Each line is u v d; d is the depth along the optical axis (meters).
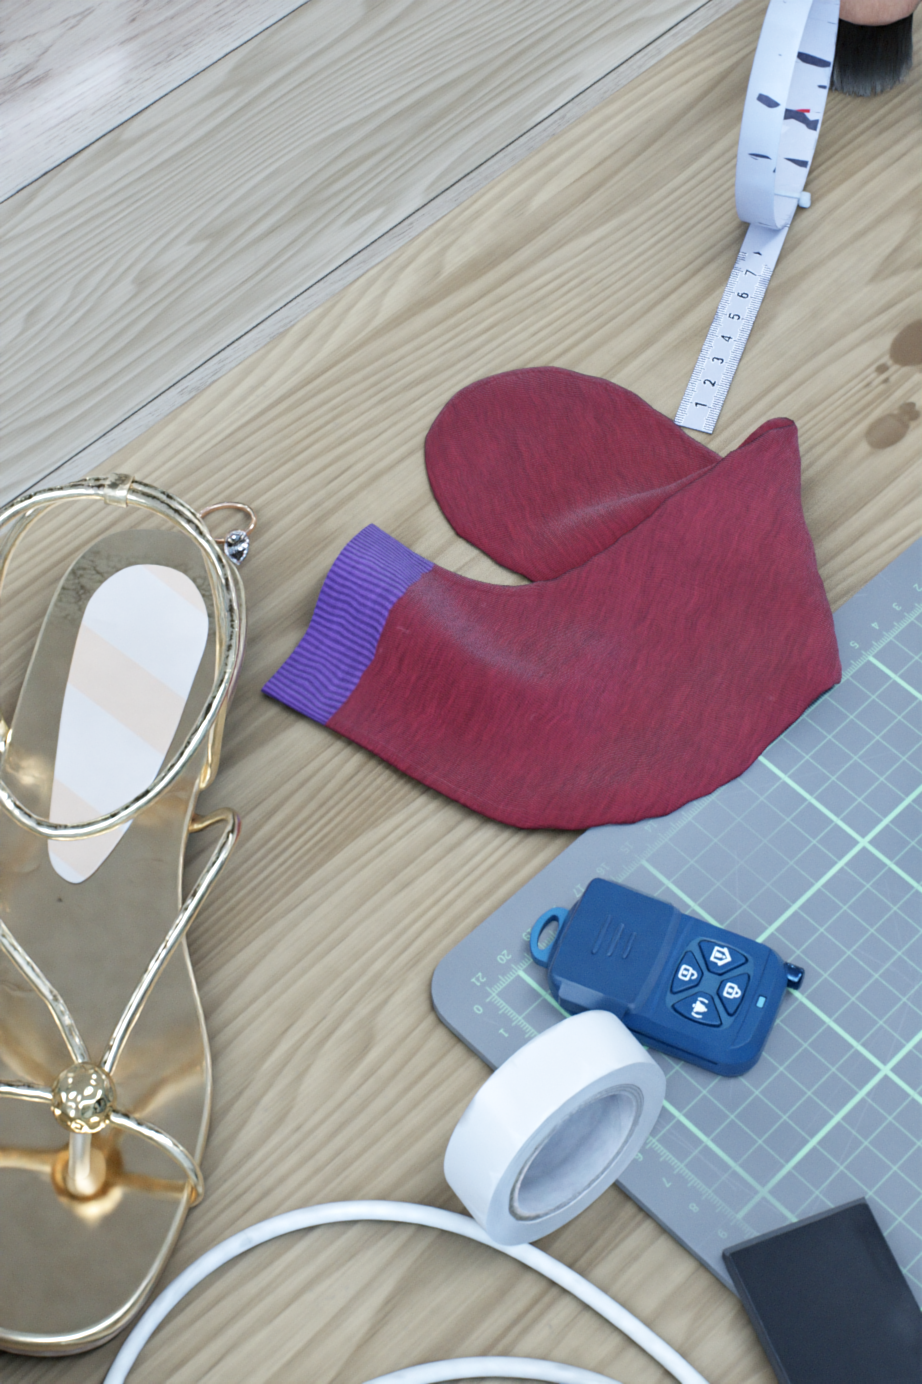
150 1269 0.822
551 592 0.978
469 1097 0.868
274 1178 0.851
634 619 0.971
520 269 1.072
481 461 1.013
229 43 2.306
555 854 0.920
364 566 0.963
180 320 2.128
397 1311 0.827
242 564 0.987
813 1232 0.833
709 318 1.058
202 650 0.943
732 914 0.903
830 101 1.128
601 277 1.070
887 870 0.914
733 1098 0.865
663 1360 0.816
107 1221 0.832
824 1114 0.863
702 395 1.035
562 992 0.873
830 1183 0.849
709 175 1.102
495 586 0.981
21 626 0.970
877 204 1.094
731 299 1.064
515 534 0.993
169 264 2.161
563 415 1.026
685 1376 0.812
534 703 0.943
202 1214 0.844
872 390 1.039
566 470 1.011
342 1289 0.831
